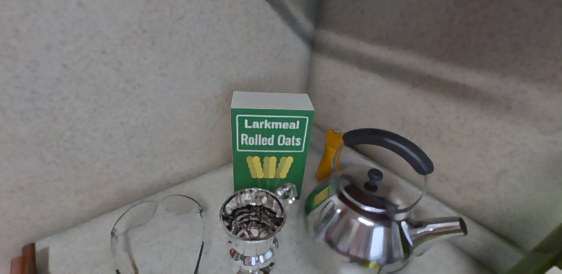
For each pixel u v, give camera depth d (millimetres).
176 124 466
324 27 550
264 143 433
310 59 609
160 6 360
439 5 375
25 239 396
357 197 356
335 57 552
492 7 331
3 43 282
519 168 360
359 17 480
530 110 332
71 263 381
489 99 363
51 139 354
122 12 336
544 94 318
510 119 351
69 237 416
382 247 341
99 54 342
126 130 414
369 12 461
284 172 475
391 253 344
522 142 349
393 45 446
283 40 529
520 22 315
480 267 421
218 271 386
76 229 430
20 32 286
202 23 408
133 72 379
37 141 345
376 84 495
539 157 340
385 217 344
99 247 405
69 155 378
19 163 344
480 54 355
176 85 430
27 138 337
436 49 396
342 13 505
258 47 498
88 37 326
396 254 346
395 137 323
